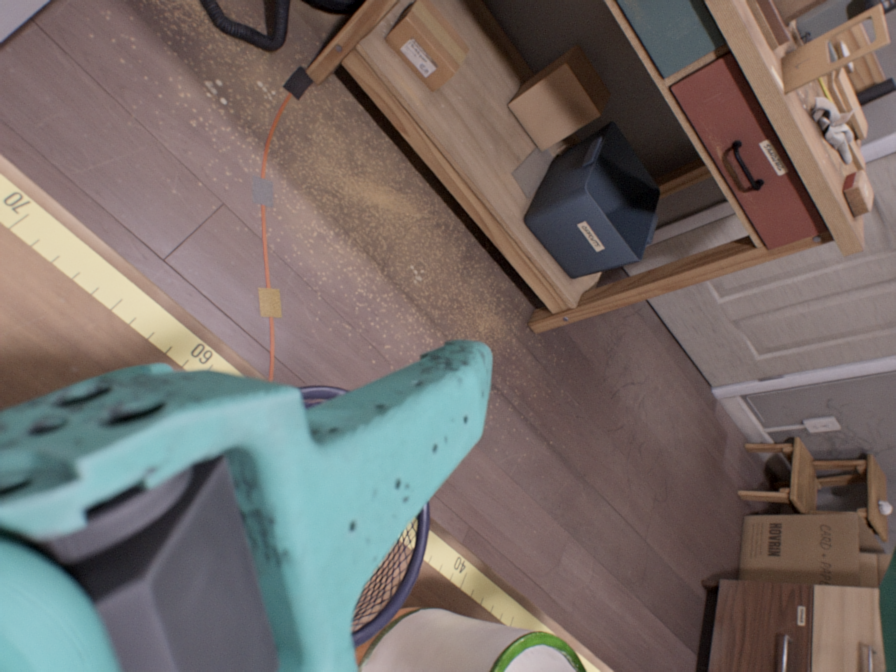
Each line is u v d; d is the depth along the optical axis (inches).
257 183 51.94
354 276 56.69
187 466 2.16
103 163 43.77
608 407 79.93
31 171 40.52
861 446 97.59
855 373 86.88
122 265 10.82
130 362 10.53
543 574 64.35
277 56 56.66
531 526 64.83
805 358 89.30
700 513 89.61
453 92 61.45
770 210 49.44
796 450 98.32
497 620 14.74
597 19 66.69
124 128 45.39
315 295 53.30
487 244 70.93
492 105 65.52
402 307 59.79
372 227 59.59
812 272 79.16
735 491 98.90
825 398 93.27
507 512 62.91
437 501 57.07
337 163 58.50
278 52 56.85
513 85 69.24
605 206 72.94
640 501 79.79
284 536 2.55
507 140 65.88
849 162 50.23
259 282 49.93
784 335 87.98
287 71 57.04
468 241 68.78
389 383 3.69
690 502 88.41
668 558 81.10
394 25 57.06
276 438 2.40
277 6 51.95
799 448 98.91
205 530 2.21
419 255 63.07
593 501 73.06
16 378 9.38
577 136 76.42
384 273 59.25
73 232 10.41
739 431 105.23
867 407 91.25
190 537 2.09
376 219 60.19
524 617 15.35
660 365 91.92
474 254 68.95
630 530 76.77
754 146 46.23
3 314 9.46
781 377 93.33
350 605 2.89
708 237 81.06
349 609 2.88
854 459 100.37
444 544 14.18
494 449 63.79
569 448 72.35
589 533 71.13
